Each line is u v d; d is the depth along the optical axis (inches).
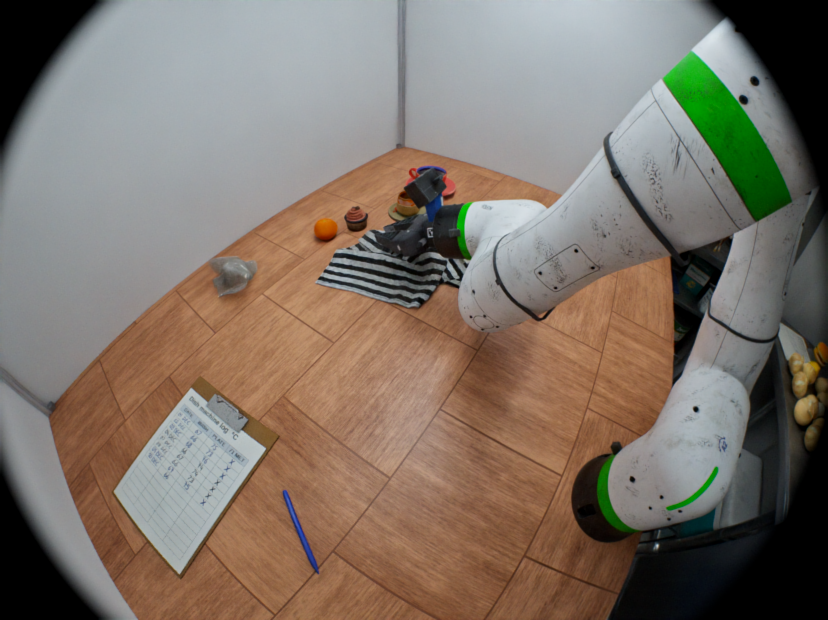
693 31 14.92
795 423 15.14
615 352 22.86
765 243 7.29
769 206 3.84
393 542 14.66
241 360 22.49
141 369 21.33
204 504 14.98
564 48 26.50
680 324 46.17
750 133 3.14
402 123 46.80
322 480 16.99
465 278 16.37
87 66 10.44
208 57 19.05
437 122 44.05
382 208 36.38
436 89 40.13
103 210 18.08
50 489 10.62
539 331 24.44
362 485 16.89
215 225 29.50
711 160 4.32
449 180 39.69
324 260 30.12
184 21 14.89
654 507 9.34
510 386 21.26
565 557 13.32
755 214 4.30
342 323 25.00
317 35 26.58
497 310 14.51
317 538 14.62
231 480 16.30
